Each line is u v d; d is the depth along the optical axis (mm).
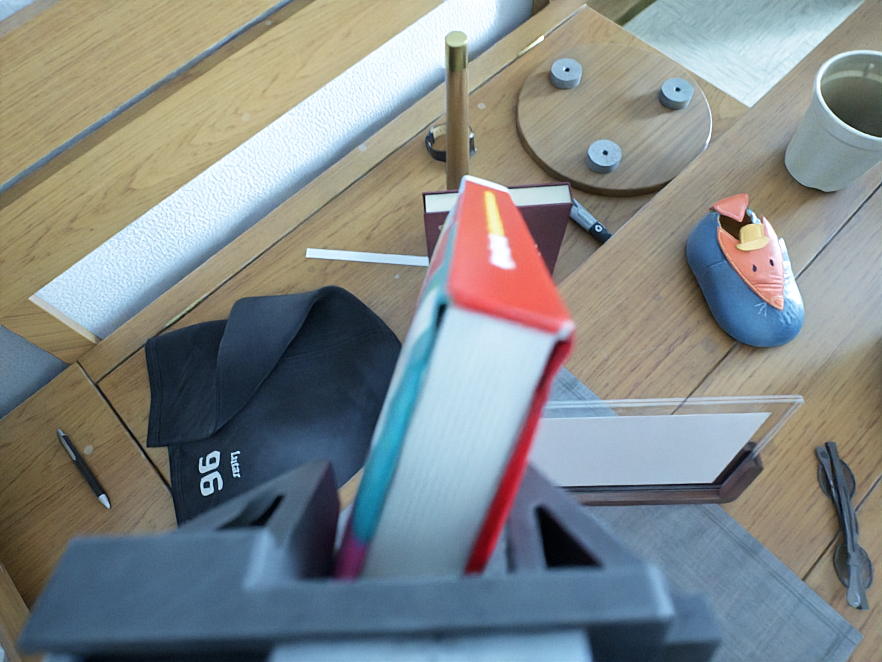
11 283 644
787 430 427
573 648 73
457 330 98
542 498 119
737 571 390
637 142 874
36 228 624
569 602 75
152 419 758
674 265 485
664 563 395
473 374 100
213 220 880
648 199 854
